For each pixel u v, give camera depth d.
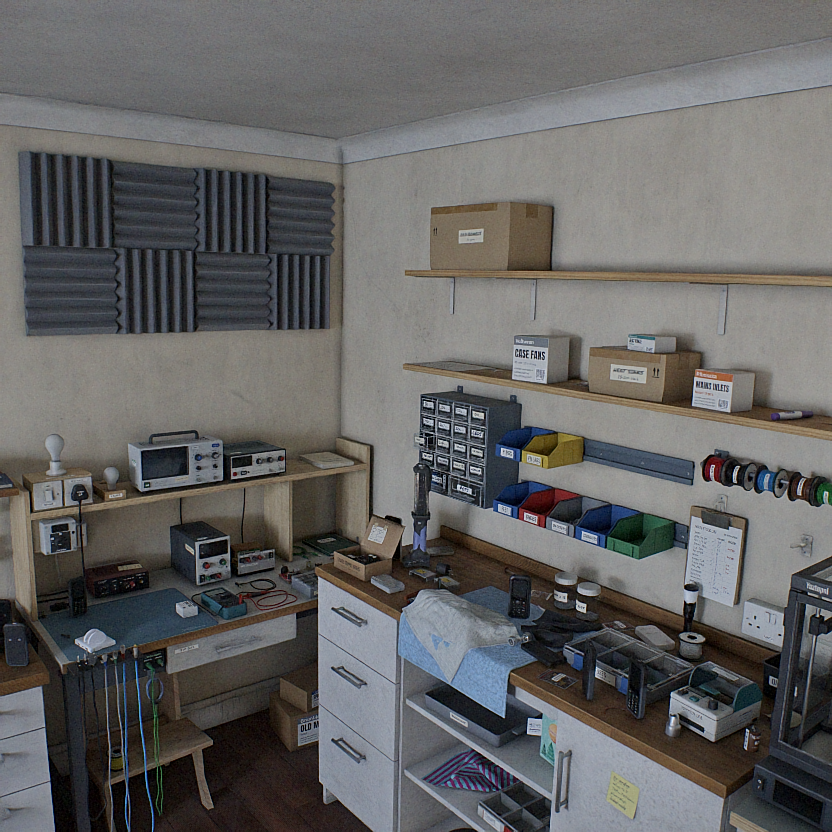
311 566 3.103
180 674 3.172
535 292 2.534
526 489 2.610
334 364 3.423
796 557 1.941
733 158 1.978
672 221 2.132
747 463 2.024
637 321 2.249
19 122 2.514
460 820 2.582
